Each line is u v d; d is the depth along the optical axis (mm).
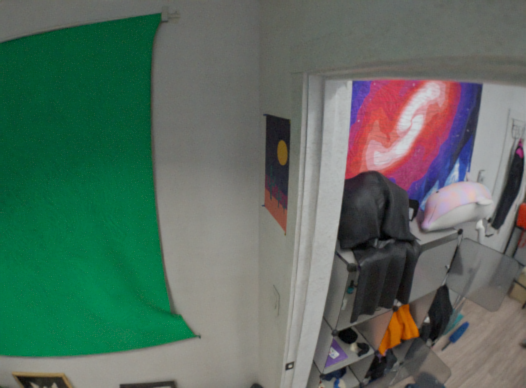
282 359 969
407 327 1226
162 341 1175
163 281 1052
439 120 1262
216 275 1175
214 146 966
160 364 1288
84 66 698
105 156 822
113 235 918
